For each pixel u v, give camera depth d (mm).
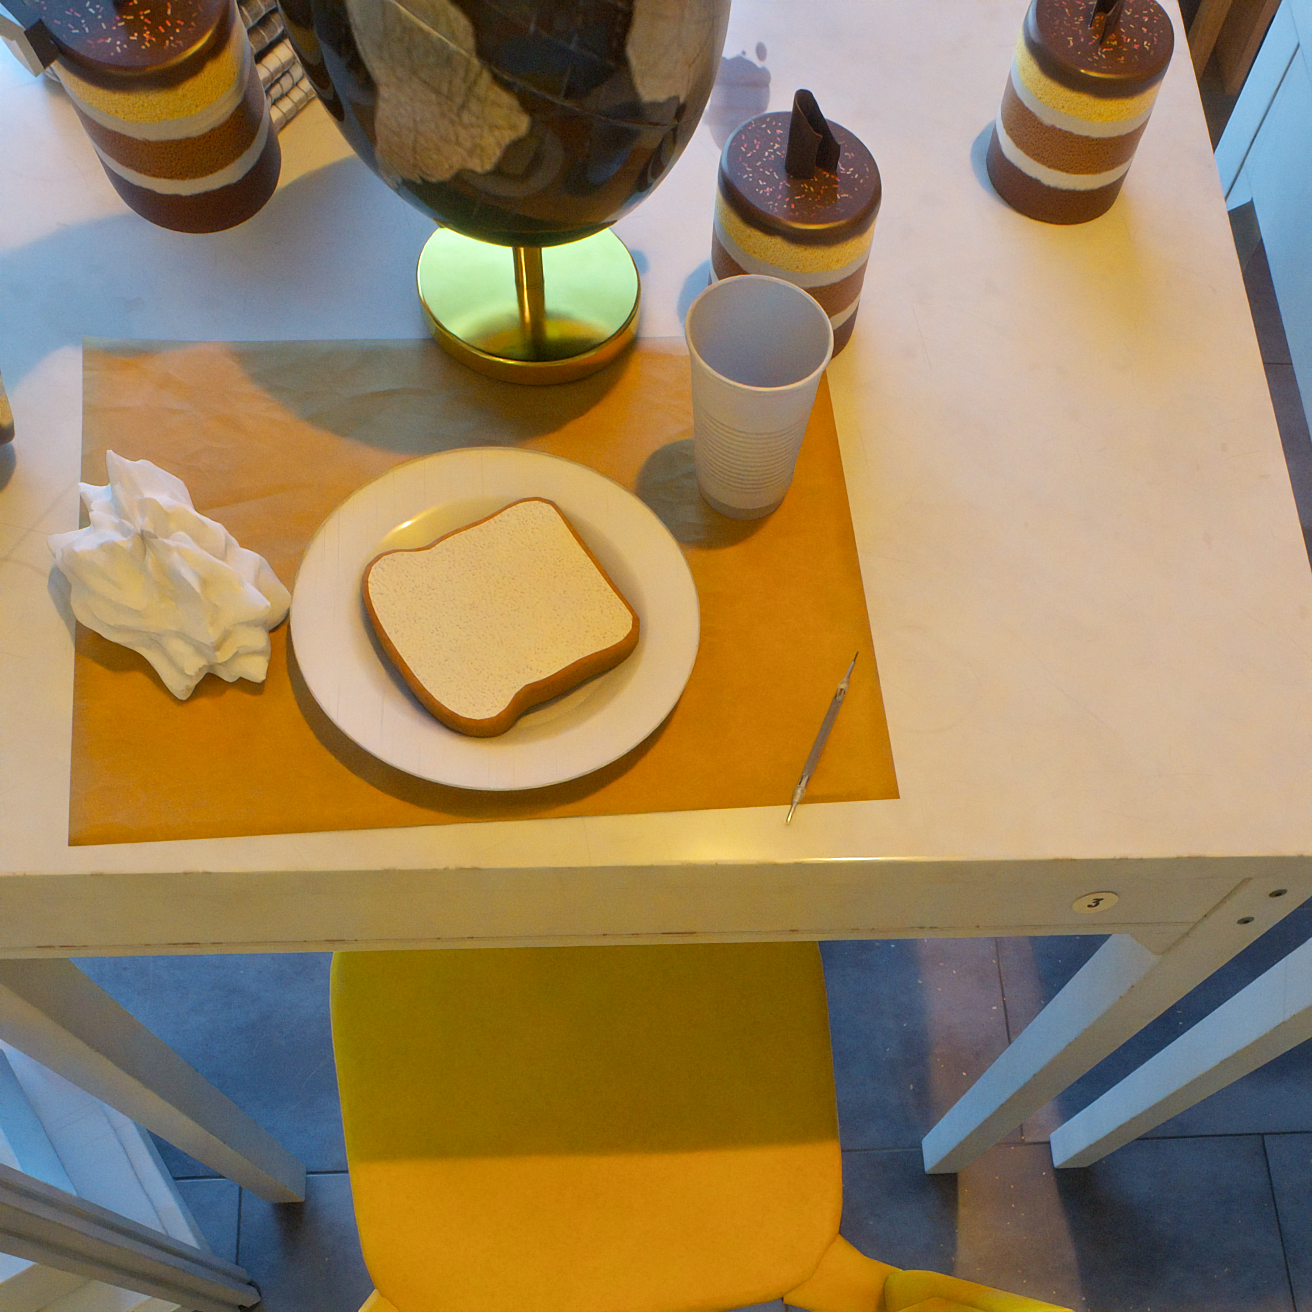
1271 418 646
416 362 603
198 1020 1269
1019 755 573
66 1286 1020
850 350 632
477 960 842
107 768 527
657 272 635
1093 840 563
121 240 608
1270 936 1417
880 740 568
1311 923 1427
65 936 583
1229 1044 915
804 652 577
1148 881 602
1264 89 814
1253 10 1726
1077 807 568
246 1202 1221
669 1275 790
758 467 559
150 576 510
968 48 704
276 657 550
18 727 529
